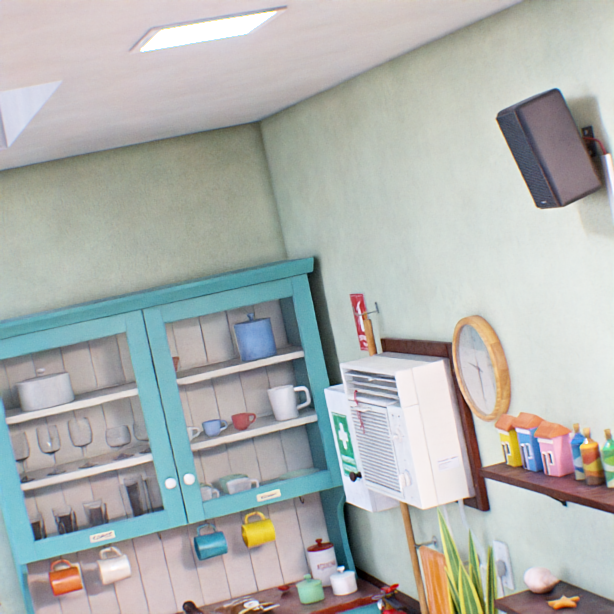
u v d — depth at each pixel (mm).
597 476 2822
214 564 4811
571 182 2651
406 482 3670
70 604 4671
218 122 4584
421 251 3719
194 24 2275
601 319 2855
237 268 4876
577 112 2763
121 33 2245
